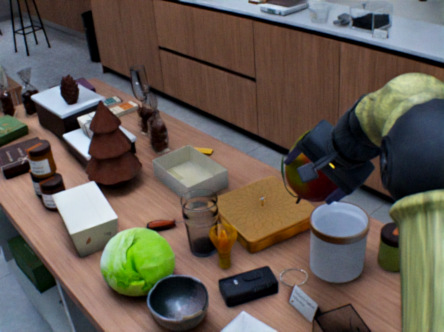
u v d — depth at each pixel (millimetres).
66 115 1765
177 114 3768
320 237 1057
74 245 1318
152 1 3605
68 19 5900
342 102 2525
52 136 1888
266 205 1302
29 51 5612
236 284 1091
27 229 1400
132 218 1394
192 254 1238
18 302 2255
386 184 378
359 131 669
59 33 6101
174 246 1272
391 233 1074
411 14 2433
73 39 5797
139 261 1065
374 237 1204
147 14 3720
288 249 1210
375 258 1141
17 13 7170
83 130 1725
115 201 1474
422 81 452
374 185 2540
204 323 1043
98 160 1480
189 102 3693
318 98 2652
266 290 1077
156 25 3676
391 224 1100
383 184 390
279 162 3039
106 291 1158
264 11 2765
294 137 2915
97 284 1182
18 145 1768
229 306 1071
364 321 988
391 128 388
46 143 1439
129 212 1420
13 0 7068
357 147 709
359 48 2319
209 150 1651
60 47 5589
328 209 1143
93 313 1102
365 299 1039
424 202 339
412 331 327
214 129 3498
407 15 2454
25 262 2095
